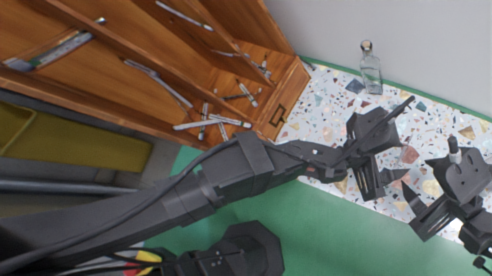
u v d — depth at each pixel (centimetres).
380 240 46.4
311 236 46.6
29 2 21.6
